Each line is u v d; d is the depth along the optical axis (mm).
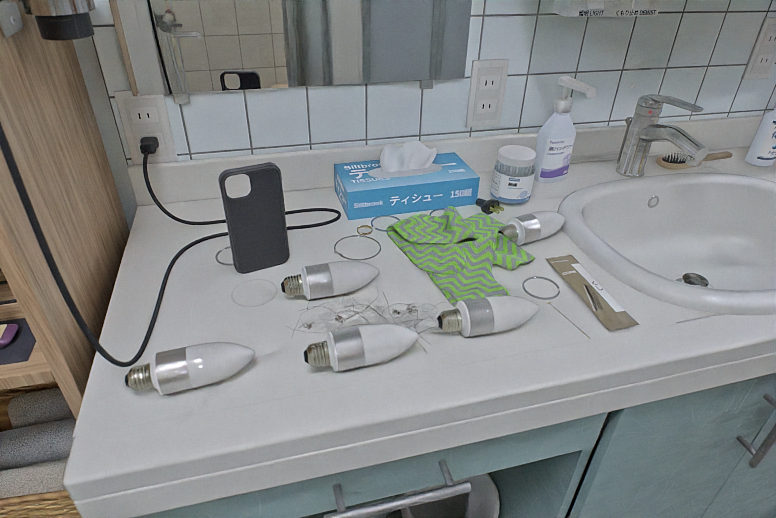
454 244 754
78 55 744
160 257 741
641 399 621
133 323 623
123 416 509
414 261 738
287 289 644
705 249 1000
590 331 628
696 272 945
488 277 703
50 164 586
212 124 835
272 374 560
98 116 796
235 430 498
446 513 1206
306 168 904
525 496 938
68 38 525
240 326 623
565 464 784
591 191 911
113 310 642
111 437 488
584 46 928
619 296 687
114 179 855
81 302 626
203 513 555
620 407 619
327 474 540
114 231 804
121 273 707
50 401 889
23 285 496
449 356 588
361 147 915
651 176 970
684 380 623
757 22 994
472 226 824
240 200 651
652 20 934
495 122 959
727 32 989
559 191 944
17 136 512
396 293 683
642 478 790
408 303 666
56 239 576
